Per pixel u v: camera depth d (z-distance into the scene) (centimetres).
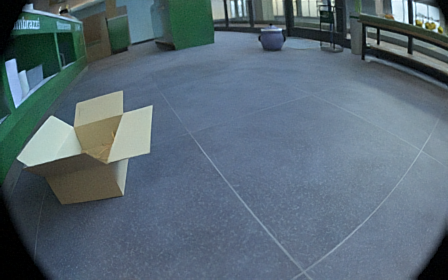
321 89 105.9
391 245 29.9
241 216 44.8
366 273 26.7
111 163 49.2
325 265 31.1
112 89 146.6
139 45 476.7
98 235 39.4
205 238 40.3
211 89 117.5
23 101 73.4
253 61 168.9
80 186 46.4
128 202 49.7
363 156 56.7
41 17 94.6
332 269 29.9
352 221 38.5
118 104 74.4
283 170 56.7
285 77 126.4
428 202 35.0
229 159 63.2
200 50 246.4
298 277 30.1
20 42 108.5
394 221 34.8
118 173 52.7
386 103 86.6
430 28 97.1
